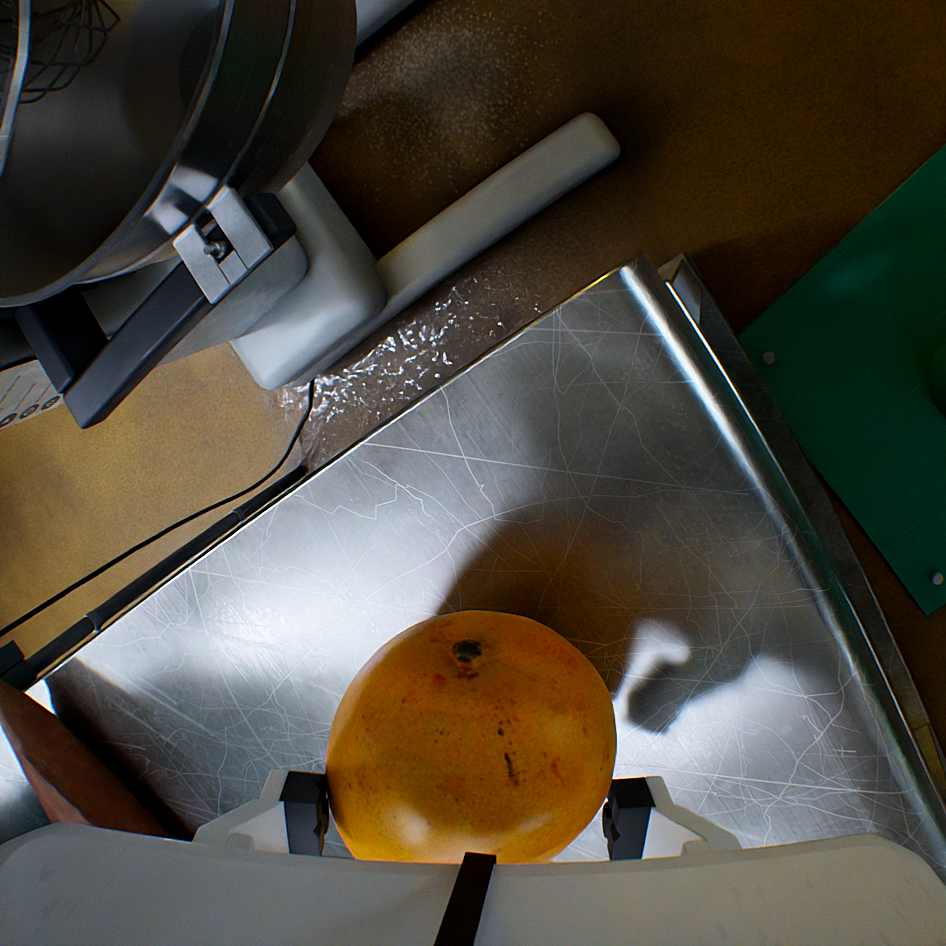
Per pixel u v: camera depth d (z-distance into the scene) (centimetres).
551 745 15.9
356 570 22.0
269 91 38.2
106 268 41.4
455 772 15.8
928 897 12.4
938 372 89.3
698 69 90.8
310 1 37.6
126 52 58.0
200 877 13.0
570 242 104.3
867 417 98.8
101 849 13.3
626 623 20.2
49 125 55.7
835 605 19.0
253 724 25.5
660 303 17.9
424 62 100.6
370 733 16.7
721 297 100.9
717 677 20.0
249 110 37.6
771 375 101.1
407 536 21.2
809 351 98.4
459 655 17.2
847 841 14.4
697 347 19.1
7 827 35.2
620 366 18.1
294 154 46.3
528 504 19.9
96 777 27.6
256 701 25.1
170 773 28.2
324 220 99.9
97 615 80.8
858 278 93.1
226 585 23.7
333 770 18.1
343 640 23.0
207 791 27.8
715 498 18.4
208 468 134.0
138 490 140.9
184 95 60.2
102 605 82.7
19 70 20.2
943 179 84.8
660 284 19.6
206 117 34.5
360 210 110.9
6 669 61.0
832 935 11.7
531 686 16.5
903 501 100.7
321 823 18.3
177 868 13.2
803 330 97.8
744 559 18.7
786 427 84.7
